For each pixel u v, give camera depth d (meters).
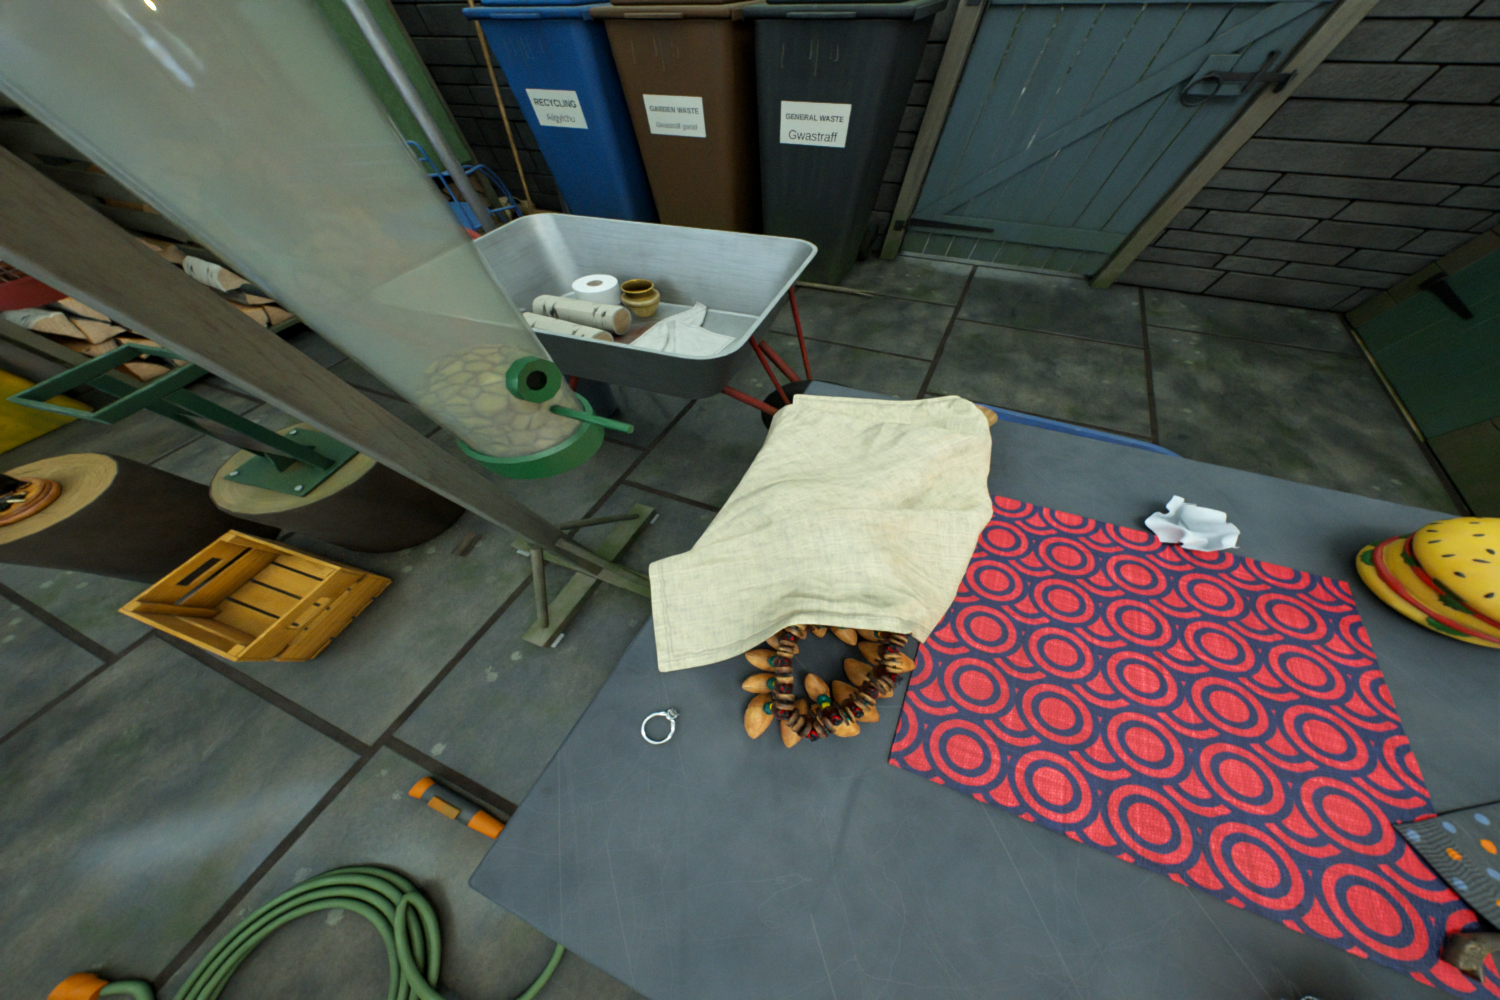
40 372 1.596
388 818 0.772
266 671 0.941
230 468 0.929
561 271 1.224
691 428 1.404
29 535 0.794
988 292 1.925
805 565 0.287
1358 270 1.619
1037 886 0.209
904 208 1.909
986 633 0.286
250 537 0.987
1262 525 0.336
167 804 0.793
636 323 1.151
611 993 0.634
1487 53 1.136
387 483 0.959
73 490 0.863
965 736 0.248
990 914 0.203
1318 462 1.252
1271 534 0.331
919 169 1.755
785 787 0.236
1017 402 1.449
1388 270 1.587
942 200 1.841
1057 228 1.783
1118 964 0.193
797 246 0.987
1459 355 1.308
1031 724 0.252
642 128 1.609
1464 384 1.262
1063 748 0.244
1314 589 0.300
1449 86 1.199
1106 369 1.552
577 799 0.235
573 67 1.498
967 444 0.351
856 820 0.227
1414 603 0.277
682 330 1.103
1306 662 0.270
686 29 1.292
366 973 0.653
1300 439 1.312
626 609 1.013
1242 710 0.254
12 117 1.353
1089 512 0.348
